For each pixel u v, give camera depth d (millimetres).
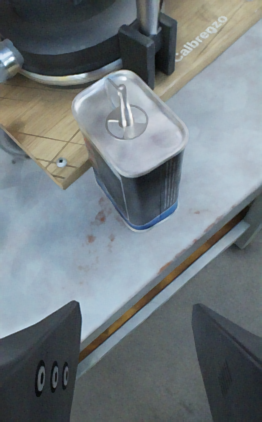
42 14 308
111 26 303
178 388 1018
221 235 941
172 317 1087
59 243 324
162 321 1092
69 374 115
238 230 935
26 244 333
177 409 1001
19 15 335
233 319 1037
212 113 324
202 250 942
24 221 343
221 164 305
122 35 297
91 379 1094
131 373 1067
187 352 1043
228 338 85
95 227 319
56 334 99
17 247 335
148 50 284
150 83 318
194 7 350
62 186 333
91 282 302
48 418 91
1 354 75
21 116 367
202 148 315
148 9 266
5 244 340
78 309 133
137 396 1041
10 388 66
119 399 1052
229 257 1099
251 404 72
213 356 100
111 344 929
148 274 291
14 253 334
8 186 362
